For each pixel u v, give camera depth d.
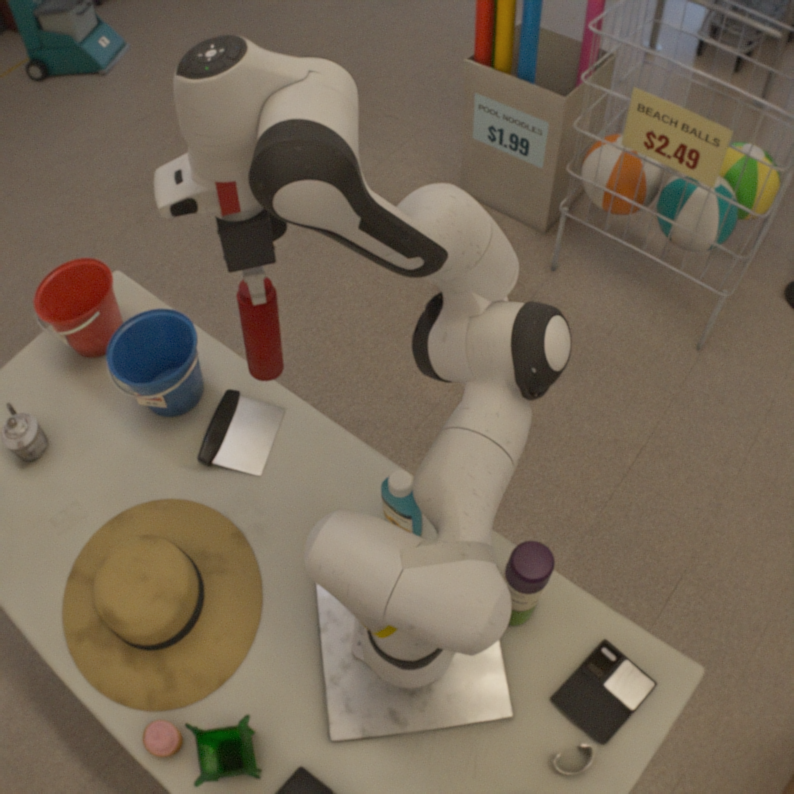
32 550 1.209
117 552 1.086
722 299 2.079
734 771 1.533
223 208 0.715
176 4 3.987
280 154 0.578
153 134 3.146
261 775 0.983
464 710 1.020
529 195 2.544
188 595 1.072
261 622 1.128
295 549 1.201
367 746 1.007
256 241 0.782
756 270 2.506
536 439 2.143
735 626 1.767
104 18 3.981
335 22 3.677
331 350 2.368
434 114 3.108
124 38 3.773
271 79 0.613
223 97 0.600
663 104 1.728
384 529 0.800
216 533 1.213
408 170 2.883
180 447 1.325
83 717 1.699
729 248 2.574
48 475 1.299
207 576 1.160
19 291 2.612
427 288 2.506
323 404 2.249
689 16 3.703
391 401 2.244
